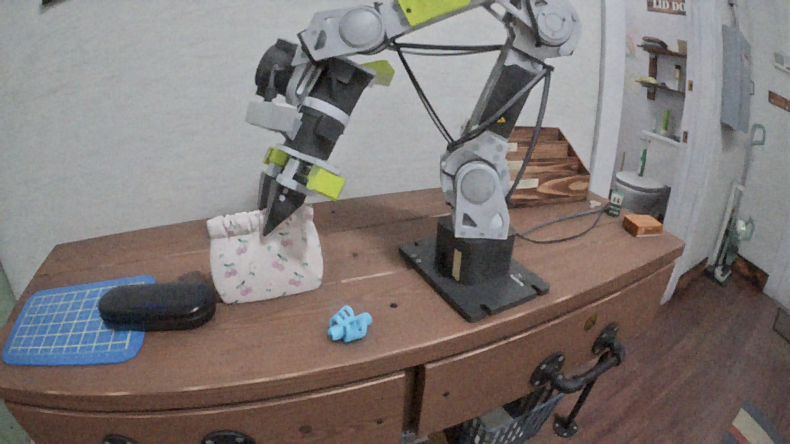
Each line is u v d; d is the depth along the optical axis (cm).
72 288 38.8
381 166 71.8
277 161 39.8
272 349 34.3
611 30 76.3
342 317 38.4
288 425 33.7
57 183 47.5
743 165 167.2
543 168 71.3
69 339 29.7
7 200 41.9
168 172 57.0
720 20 99.7
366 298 42.8
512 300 40.6
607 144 91.2
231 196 63.4
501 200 39.7
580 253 52.2
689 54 117.4
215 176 60.8
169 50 48.6
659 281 53.9
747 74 106.0
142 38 45.5
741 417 77.0
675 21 192.8
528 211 67.0
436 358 37.3
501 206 40.0
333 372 33.0
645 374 119.8
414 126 70.8
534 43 33.1
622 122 284.5
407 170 74.2
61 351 27.5
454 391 40.7
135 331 33.6
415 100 68.7
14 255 46.1
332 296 43.0
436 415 41.8
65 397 22.9
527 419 71.9
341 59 37.2
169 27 46.8
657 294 55.9
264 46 54.8
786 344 99.0
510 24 33.7
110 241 53.3
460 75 69.6
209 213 63.0
